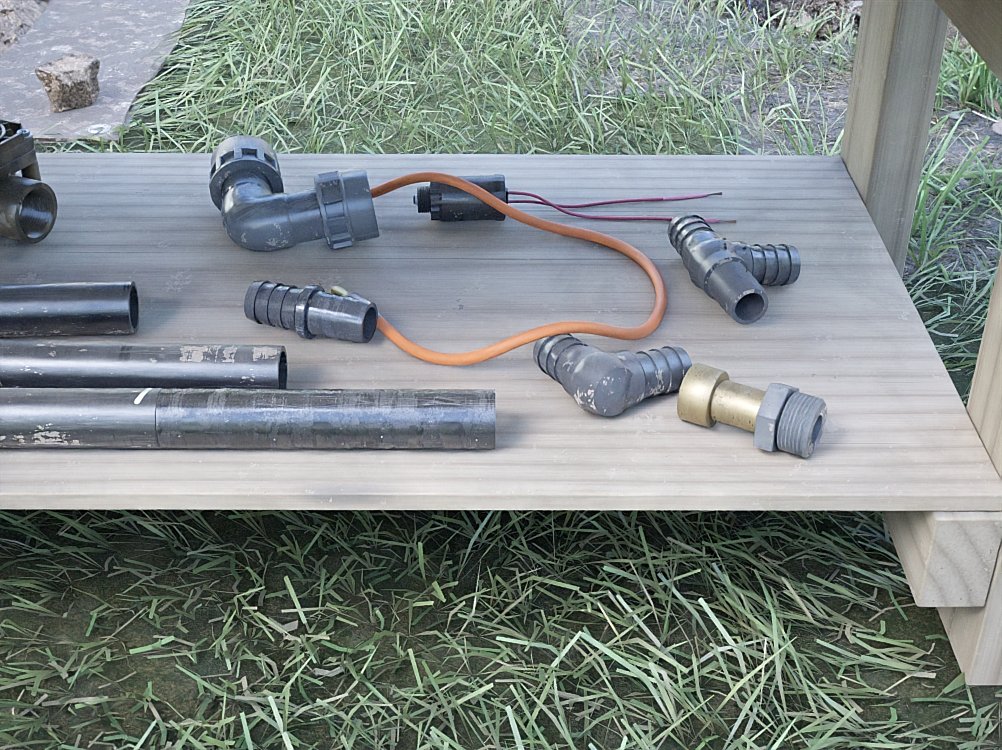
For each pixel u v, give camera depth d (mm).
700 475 757
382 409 756
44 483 747
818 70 1620
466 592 879
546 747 774
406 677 818
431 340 870
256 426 754
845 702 794
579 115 1437
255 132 1367
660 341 871
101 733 755
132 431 755
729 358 855
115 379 794
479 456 770
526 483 750
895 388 829
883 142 1009
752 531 879
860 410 809
